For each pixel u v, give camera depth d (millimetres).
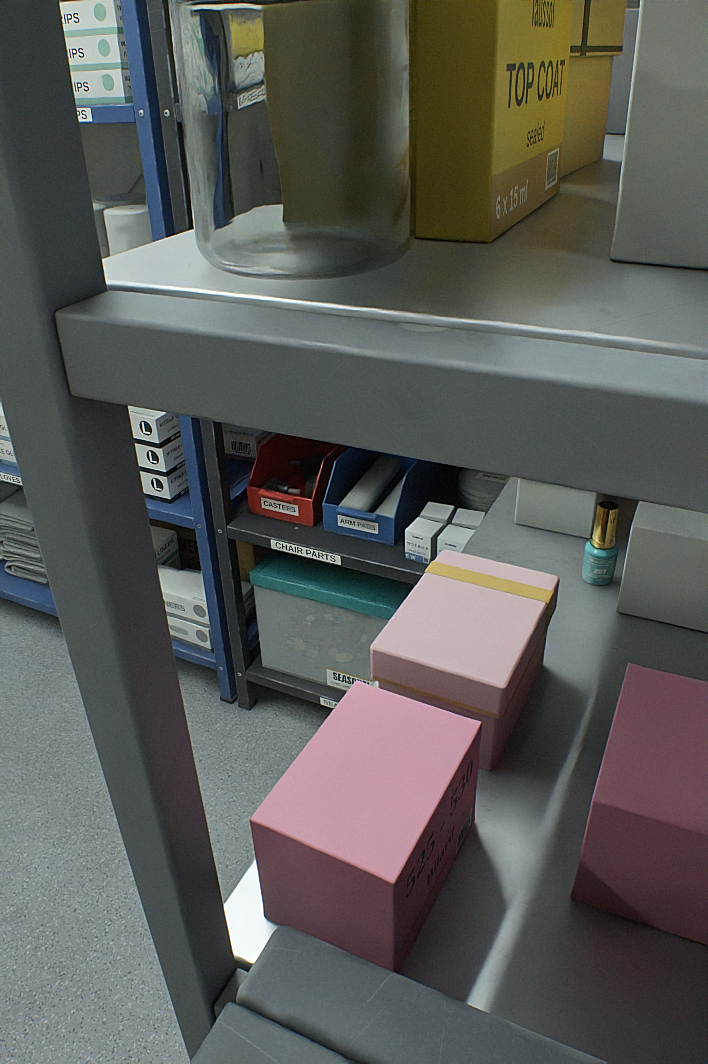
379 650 550
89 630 297
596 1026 412
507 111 273
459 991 432
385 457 1725
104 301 236
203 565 1690
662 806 424
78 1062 1204
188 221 1301
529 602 591
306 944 209
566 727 599
